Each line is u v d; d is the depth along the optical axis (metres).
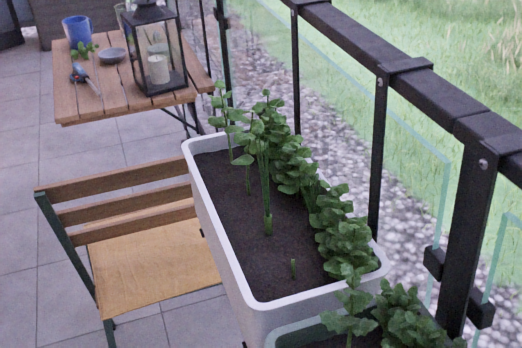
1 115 3.127
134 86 1.587
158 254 1.359
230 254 0.707
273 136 0.861
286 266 0.726
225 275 0.810
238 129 0.866
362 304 0.512
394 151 2.698
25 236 2.212
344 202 0.708
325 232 0.727
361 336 0.625
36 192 1.027
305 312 0.661
